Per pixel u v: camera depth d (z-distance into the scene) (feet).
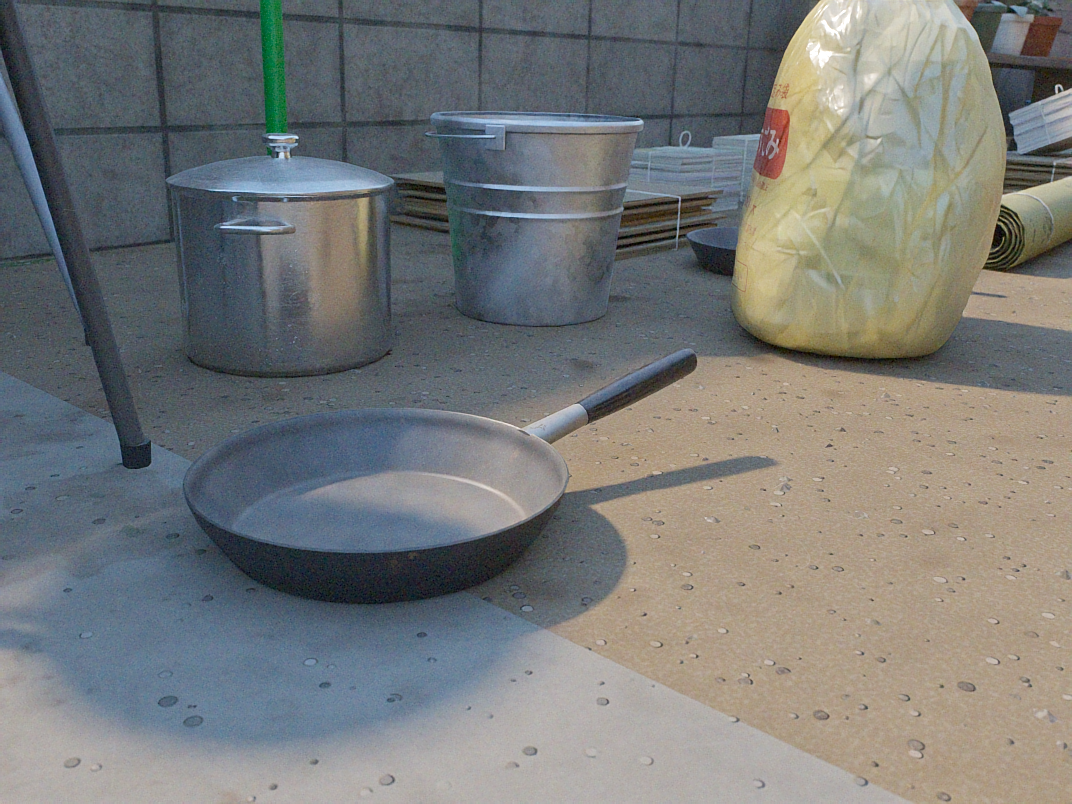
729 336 4.295
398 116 7.194
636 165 8.076
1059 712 1.785
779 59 10.986
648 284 5.302
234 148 6.273
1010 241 5.916
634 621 2.043
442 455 2.716
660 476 2.782
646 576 2.227
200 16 5.914
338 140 6.850
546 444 2.523
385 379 3.568
